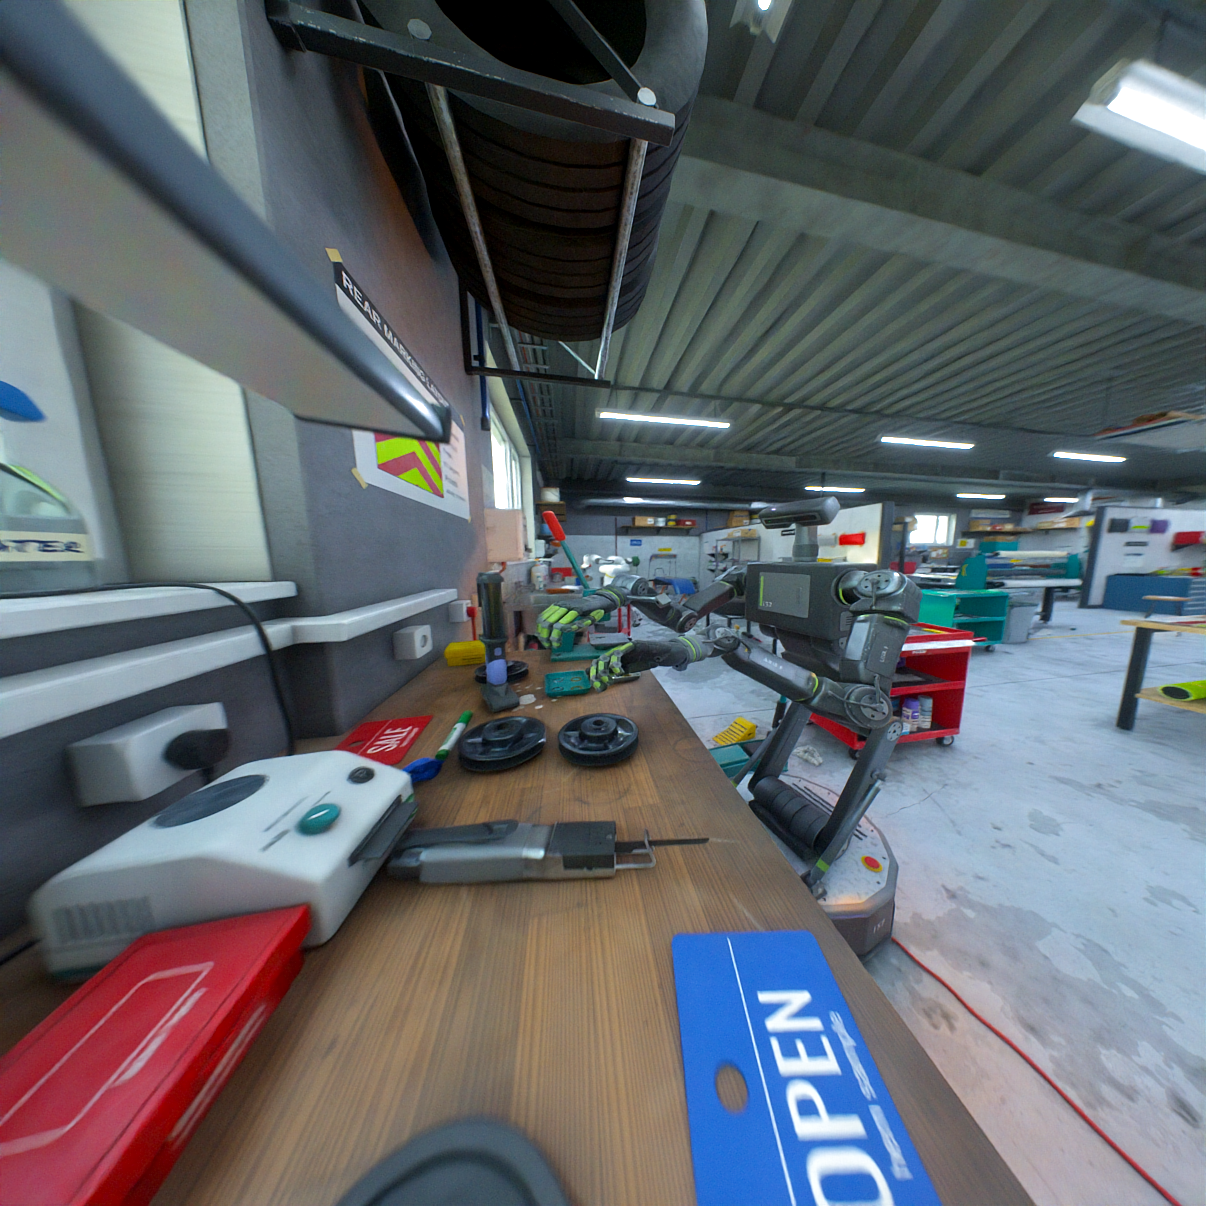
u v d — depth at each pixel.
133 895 0.224
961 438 5.105
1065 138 1.474
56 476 0.384
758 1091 0.181
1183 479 7.618
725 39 1.190
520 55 0.740
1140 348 2.958
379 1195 0.145
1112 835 1.199
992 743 1.786
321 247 0.543
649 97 0.558
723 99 1.306
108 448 0.441
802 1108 0.176
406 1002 0.219
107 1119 0.148
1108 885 1.017
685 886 0.296
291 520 0.498
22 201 0.062
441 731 0.558
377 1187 0.146
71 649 0.298
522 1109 0.177
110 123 0.051
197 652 0.347
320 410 0.155
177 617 0.379
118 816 0.325
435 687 0.746
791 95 1.331
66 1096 0.154
